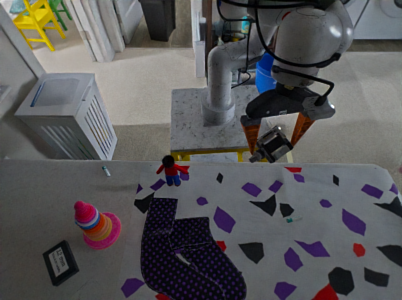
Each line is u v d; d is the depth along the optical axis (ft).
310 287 1.775
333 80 7.020
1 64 3.662
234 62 2.283
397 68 7.340
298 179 2.340
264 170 2.406
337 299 1.738
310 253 1.929
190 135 2.787
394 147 5.523
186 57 7.811
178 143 2.717
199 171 2.407
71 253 1.915
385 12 7.367
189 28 8.962
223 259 1.900
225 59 2.241
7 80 3.775
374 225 2.061
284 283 1.803
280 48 1.220
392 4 7.147
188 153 2.743
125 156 5.445
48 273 1.864
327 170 2.399
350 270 1.853
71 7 6.322
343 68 7.367
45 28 8.383
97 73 7.338
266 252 1.938
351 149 5.500
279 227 2.059
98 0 6.711
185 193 2.262
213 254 1.924
